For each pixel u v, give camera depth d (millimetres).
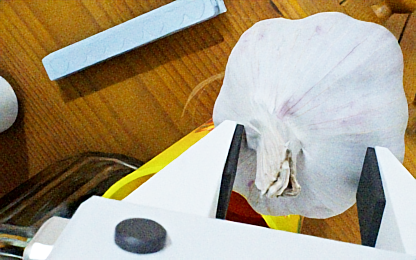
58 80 425
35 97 433
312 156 191
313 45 190
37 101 433
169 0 391
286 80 190
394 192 161
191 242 90
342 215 398
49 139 438
